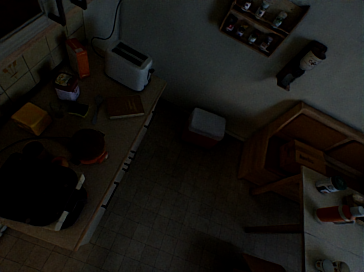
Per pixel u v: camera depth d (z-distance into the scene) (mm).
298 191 2046
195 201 1928
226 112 2146
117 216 1659
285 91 1706
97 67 1247
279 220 2120
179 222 1792
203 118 1999
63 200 615
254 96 1853
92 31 1339
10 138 913
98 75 1222
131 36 1744
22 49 471
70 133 1009
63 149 963
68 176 650
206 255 1737
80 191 646
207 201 1966
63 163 875
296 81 1599
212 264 1719
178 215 1818
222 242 1830
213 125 1998
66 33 1089
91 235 1398
